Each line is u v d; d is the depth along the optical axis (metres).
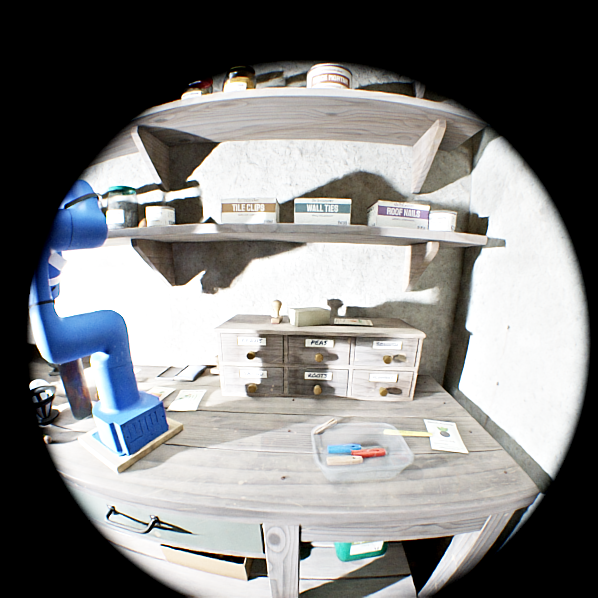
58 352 0.348
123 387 0.468
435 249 0.627
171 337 0.915
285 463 0.488
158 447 0.508
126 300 0.874
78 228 0.367
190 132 0.636
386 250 0.814
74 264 0.835
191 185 0.760
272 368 0.707
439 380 0.949
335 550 0.805
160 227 0.579
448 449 0.520
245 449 0.524
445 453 0.519
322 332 0.669
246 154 0.732
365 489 0.429
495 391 0.650
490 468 0.462
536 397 0.504
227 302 0.874
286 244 0.814
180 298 0.872
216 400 0.711
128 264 0.837
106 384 0.448
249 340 0.682
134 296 0.869
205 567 0.698
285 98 0.501
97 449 0.456
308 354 0.692
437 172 0.735
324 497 0.412
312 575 0.731
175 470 0.451
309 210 0.628
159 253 0.740
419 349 0.685
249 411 0.663
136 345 0.928
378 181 0.751
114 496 0.392
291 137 0.699
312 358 0.696
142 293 0.866
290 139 0.718
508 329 0.609
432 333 0.894
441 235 0.575
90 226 0.387
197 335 0.911
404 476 0.456
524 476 0.428
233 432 0.576
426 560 0.913
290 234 0.610
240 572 0.684
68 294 0.868
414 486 0.432
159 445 0.511
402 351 0.685
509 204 0.579
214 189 0.764
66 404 0.626
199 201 0.775
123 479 0.413
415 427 0.609
